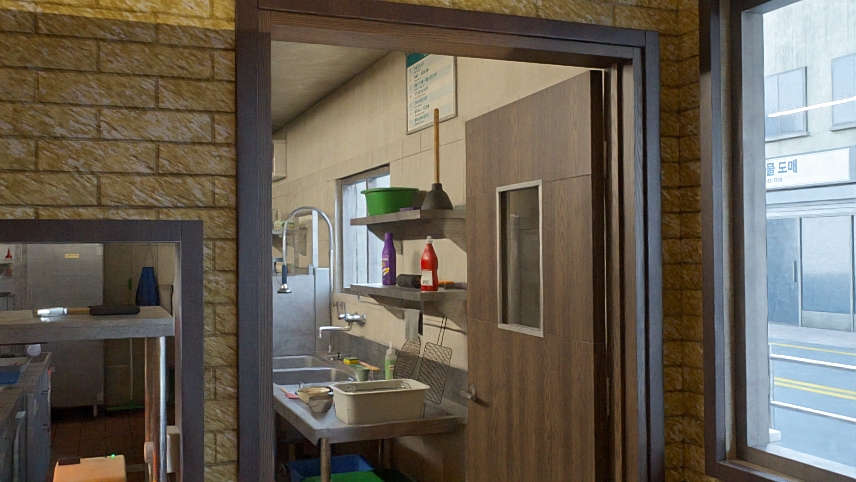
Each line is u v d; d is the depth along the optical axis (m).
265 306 1.757
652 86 2.126
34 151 1.608
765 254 2.040
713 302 2.031
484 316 2.937
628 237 2.142
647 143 2.118
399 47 1.984
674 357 2.165
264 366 1.754
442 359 3.700
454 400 3.536
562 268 2.380
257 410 1.734
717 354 2.030
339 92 5.280
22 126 1.595
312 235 5.417
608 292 2.227
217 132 1.734
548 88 2.459
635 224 2.116
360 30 1.846
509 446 2.737
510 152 2.719
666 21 2.172
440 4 1.930
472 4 1.961
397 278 3.738
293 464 3.995
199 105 1.721
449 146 3.618
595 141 2.230
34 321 1.492
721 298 2.037
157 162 1.694
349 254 5.372
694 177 2.126
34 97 1.610
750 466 1.969
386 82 4.412
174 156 1.700
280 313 5.291
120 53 1.664
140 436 6.795
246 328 1.728
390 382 3.451
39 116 1.606
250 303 1.732
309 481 3.485
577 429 2.300
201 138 1.721
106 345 8.145
